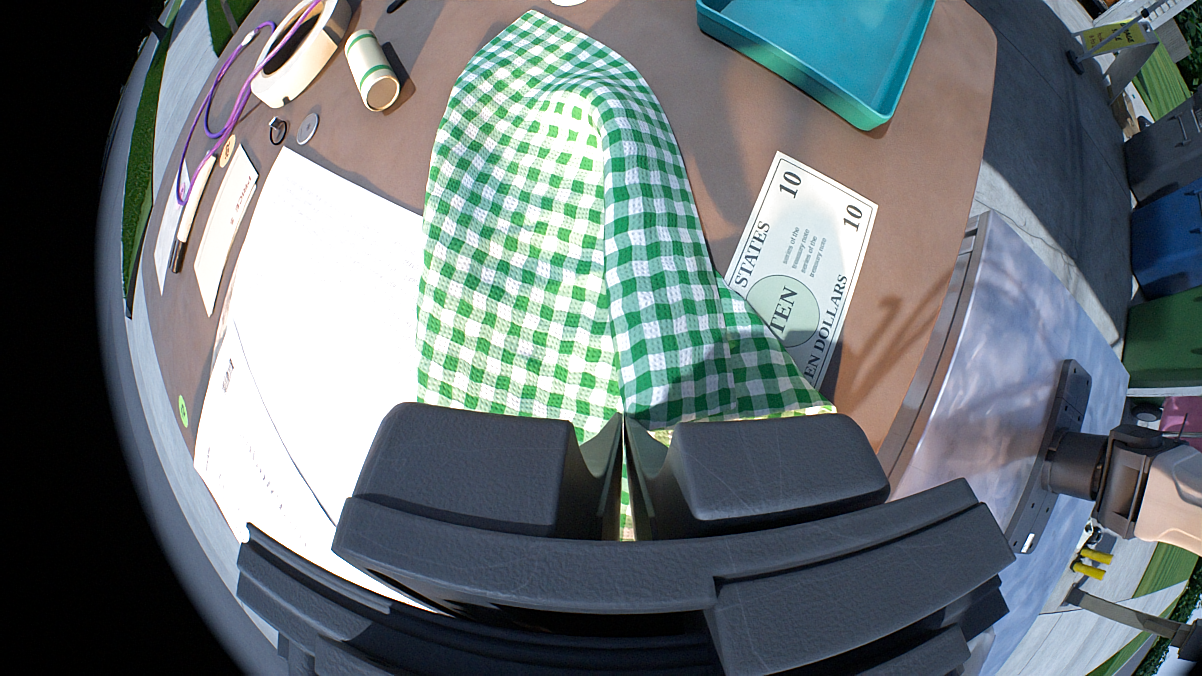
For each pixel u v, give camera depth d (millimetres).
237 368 102
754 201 188
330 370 127
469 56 176
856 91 210
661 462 75
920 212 207
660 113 183
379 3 169
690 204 174
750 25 206
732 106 196
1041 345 261
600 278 167
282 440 107
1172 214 1061
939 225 208
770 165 194
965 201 216
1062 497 242
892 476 228
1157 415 988
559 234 168
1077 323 278
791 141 199
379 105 154
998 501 227
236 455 86
